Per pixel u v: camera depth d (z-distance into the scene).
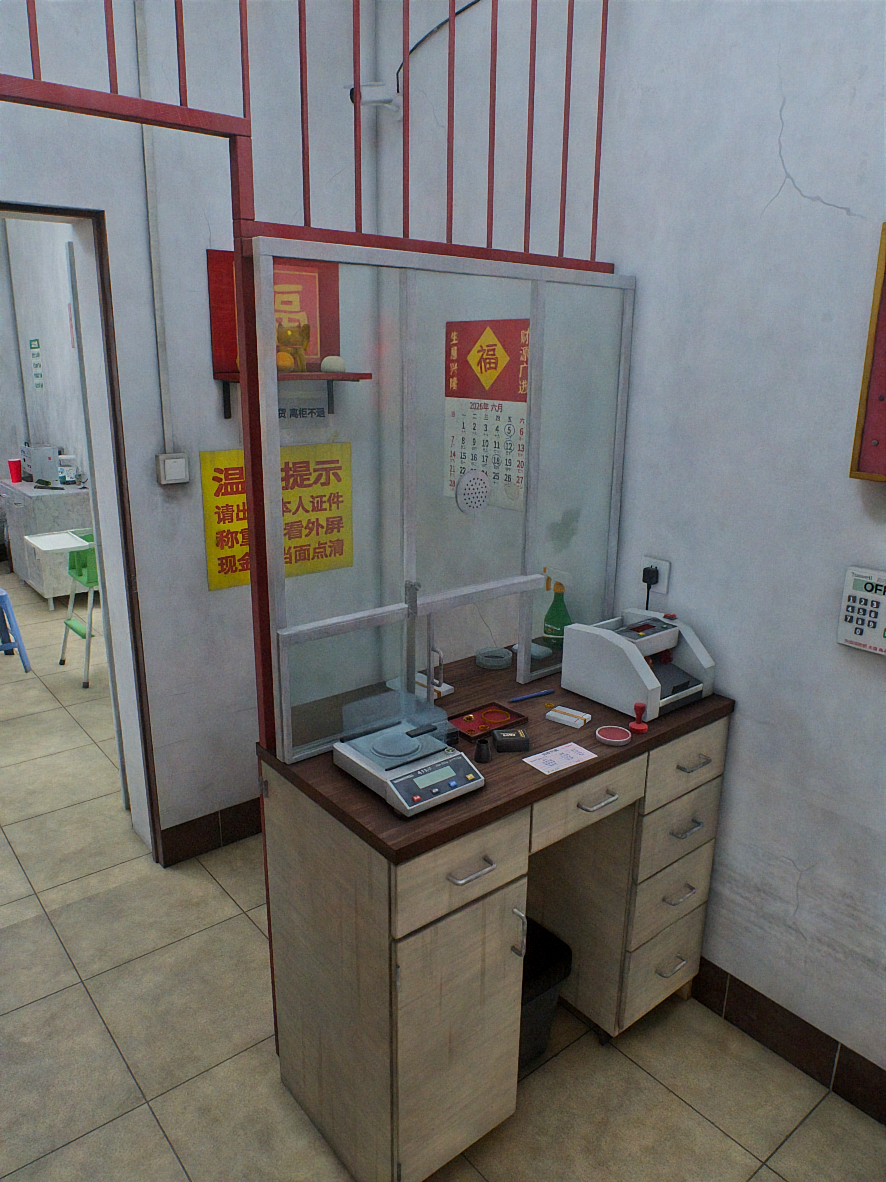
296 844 1.673
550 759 1.686
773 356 1.774
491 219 1.791
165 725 2.691
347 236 1.571
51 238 5.619
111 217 2.252
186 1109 1.894
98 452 2.619
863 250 1.593
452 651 2.840
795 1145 1.814
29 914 2.556
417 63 2.489
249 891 2.690
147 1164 1.758
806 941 1.943
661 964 2.063
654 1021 2.170
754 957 2.068
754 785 1.988
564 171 1.894
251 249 1.422
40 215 2.319
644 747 1.781
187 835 2.833
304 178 1.504
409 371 1.650
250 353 1.500
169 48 2.246
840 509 1.716
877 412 1.581
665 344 1.980
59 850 2.894
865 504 1.674
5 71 2.018
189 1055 2.045
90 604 4.285
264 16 2.388
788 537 1.817
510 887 1.599
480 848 1.516
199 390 2.519
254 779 2.957
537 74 2.141
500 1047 1.699
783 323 1.744
